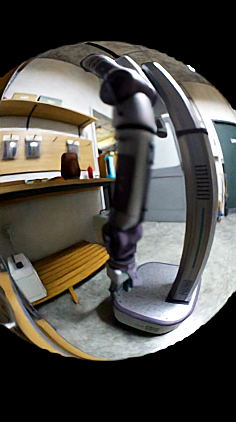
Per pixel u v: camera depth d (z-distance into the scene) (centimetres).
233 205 127.4
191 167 24.7
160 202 204.3
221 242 80.0
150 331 23.3
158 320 22.9
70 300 62.9
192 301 24.2
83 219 130.5
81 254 98.0
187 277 27.3
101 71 16.0
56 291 51.6
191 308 20.5
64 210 112.5
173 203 188.4
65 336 27.4
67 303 59.4
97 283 82.9
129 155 17.4
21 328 6.4
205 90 75.7
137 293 42.9
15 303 14.7
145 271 58.7
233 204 127.3
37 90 73.5
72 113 93.7
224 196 138.8
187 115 21.4
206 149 20.1
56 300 61.2
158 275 52.0
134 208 20.0
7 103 42.7
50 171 101.1
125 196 19.7
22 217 80.5
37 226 90.4
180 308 24.1
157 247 124.7
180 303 26.7
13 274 35.2
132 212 20.1
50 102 71.4
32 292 39.7
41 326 25.5
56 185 54.0
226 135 104.3
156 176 199.8
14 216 75.1
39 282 44.9
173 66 62.8
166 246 121.3
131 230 22.7
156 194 207.1
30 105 60.9
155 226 192.0
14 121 66.3
